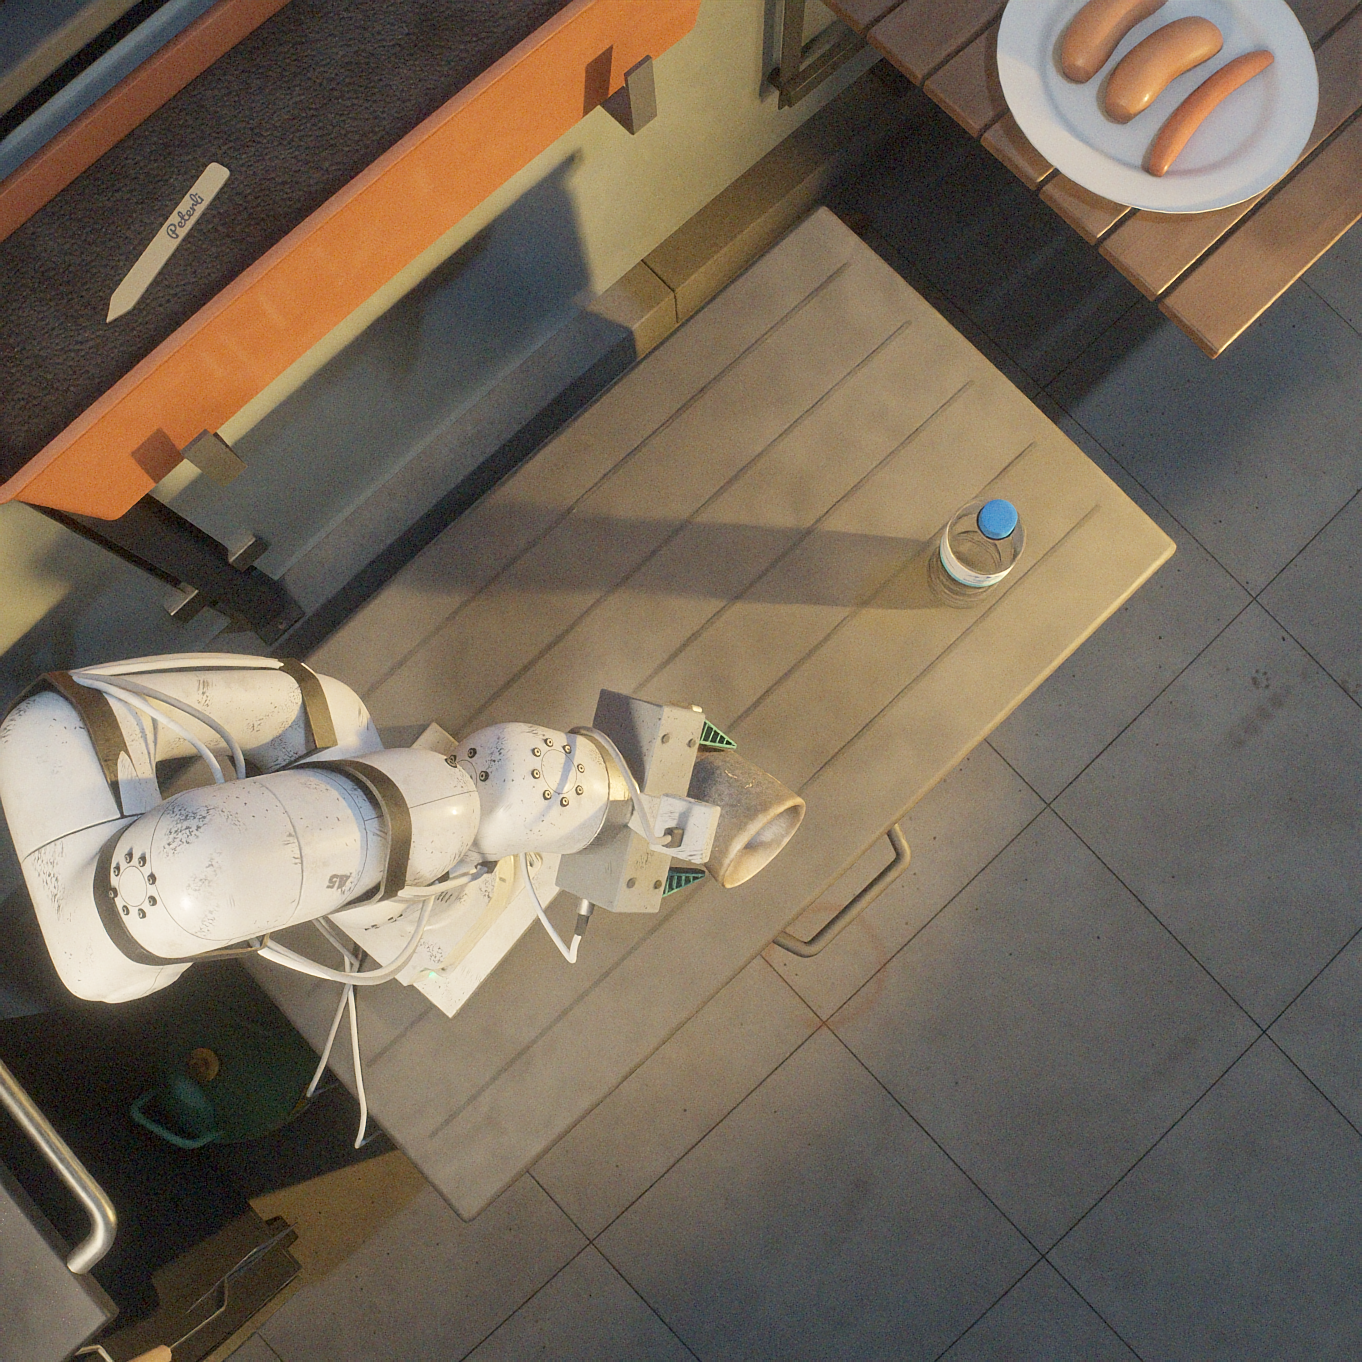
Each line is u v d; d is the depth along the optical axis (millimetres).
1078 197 1009
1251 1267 1556
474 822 720
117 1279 1176
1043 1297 1558
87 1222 1208
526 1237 1586
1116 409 1737
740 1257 1576
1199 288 995
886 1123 1597
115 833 627
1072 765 1662
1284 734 1661
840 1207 1582
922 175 1799
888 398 1162
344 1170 1604
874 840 1101
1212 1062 1598
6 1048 1324
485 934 1085
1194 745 1662
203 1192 1445
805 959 1632
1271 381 1739
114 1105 1427
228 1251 1388
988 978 1622
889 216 1790
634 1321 1566
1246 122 1008
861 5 1041
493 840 773
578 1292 1573
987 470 1149
